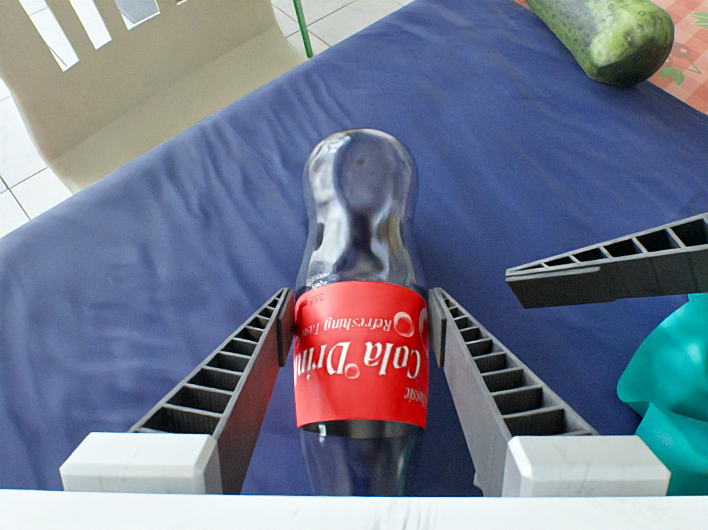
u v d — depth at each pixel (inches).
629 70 11.98
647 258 5.79
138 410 8.68
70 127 25.78
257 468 8.26
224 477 4.14
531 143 12.08
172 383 8.94
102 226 10.57
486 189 11.33
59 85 24.00
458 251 10.48
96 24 60.29
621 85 12.61
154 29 26.74
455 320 6.51
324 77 13.03
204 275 10.05
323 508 3.02
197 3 27.51
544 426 4.37
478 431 4.85
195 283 9.96
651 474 3.34
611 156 11.95
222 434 4.09
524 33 14.25
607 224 10.93
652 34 11.46
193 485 3.42
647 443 7.92
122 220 10.67
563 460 3.45
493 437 4.29
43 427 8.49
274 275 10.09
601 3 12.15
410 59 13.53
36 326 9.41
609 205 11.20
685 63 13.86
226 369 5.59
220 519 2.93
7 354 9.12
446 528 2.86
